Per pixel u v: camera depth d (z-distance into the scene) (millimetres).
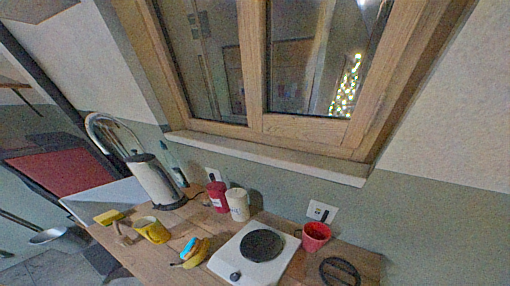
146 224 488
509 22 168
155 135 718
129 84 564
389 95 323
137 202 1063
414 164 295
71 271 1383
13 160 800
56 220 1520
